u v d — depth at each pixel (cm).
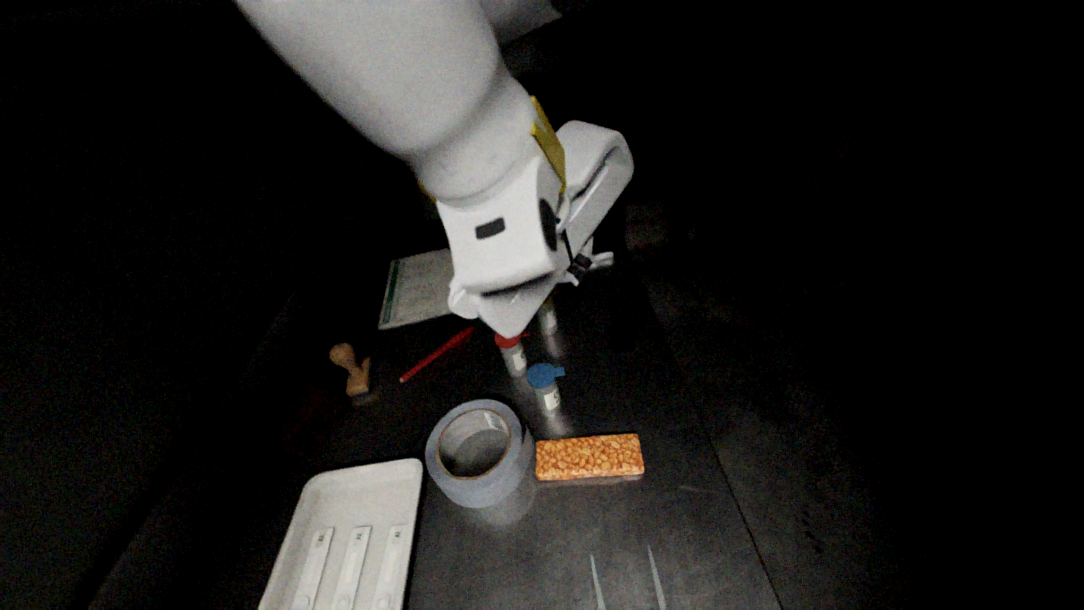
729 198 171.1
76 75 39.2
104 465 36.1
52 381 33.5
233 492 46.9
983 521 106.2
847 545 106.6
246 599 38.1
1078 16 164.1
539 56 54.6
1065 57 175.0
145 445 39.7
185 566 40.3
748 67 165.8
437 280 72.7
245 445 49.8
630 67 161.7
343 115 18.2
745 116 179.8
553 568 36.2
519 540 38.4
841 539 107.8
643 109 173.5
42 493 31.7
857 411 133.8
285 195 67.9
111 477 36.4
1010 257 175.9
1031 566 98.0
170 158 47.7
